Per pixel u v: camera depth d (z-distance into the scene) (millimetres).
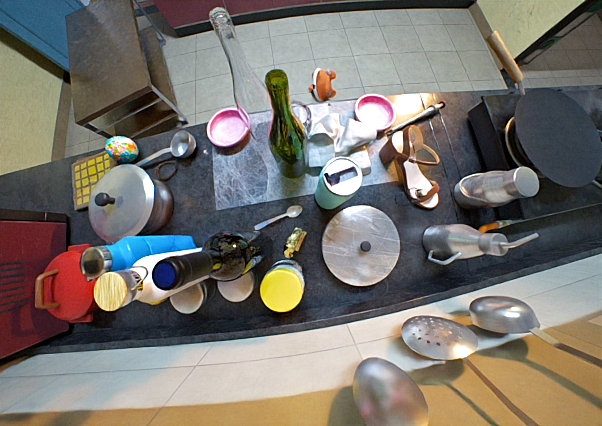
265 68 1481
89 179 446
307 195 451
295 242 313
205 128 477
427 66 1493
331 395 189
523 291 304
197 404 195
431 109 459
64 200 451
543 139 345
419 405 128
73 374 262
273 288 309
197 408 189
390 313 349
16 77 1092
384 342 266
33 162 1169
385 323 319
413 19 1575
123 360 296
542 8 1100
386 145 413
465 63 1505
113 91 969
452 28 1566
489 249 272
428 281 423
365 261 376
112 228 340
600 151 333
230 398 201
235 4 1352
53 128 1315
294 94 1441
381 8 1581
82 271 206
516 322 183
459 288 353
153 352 318
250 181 455
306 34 1536
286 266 384
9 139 1045
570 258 360
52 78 1319
